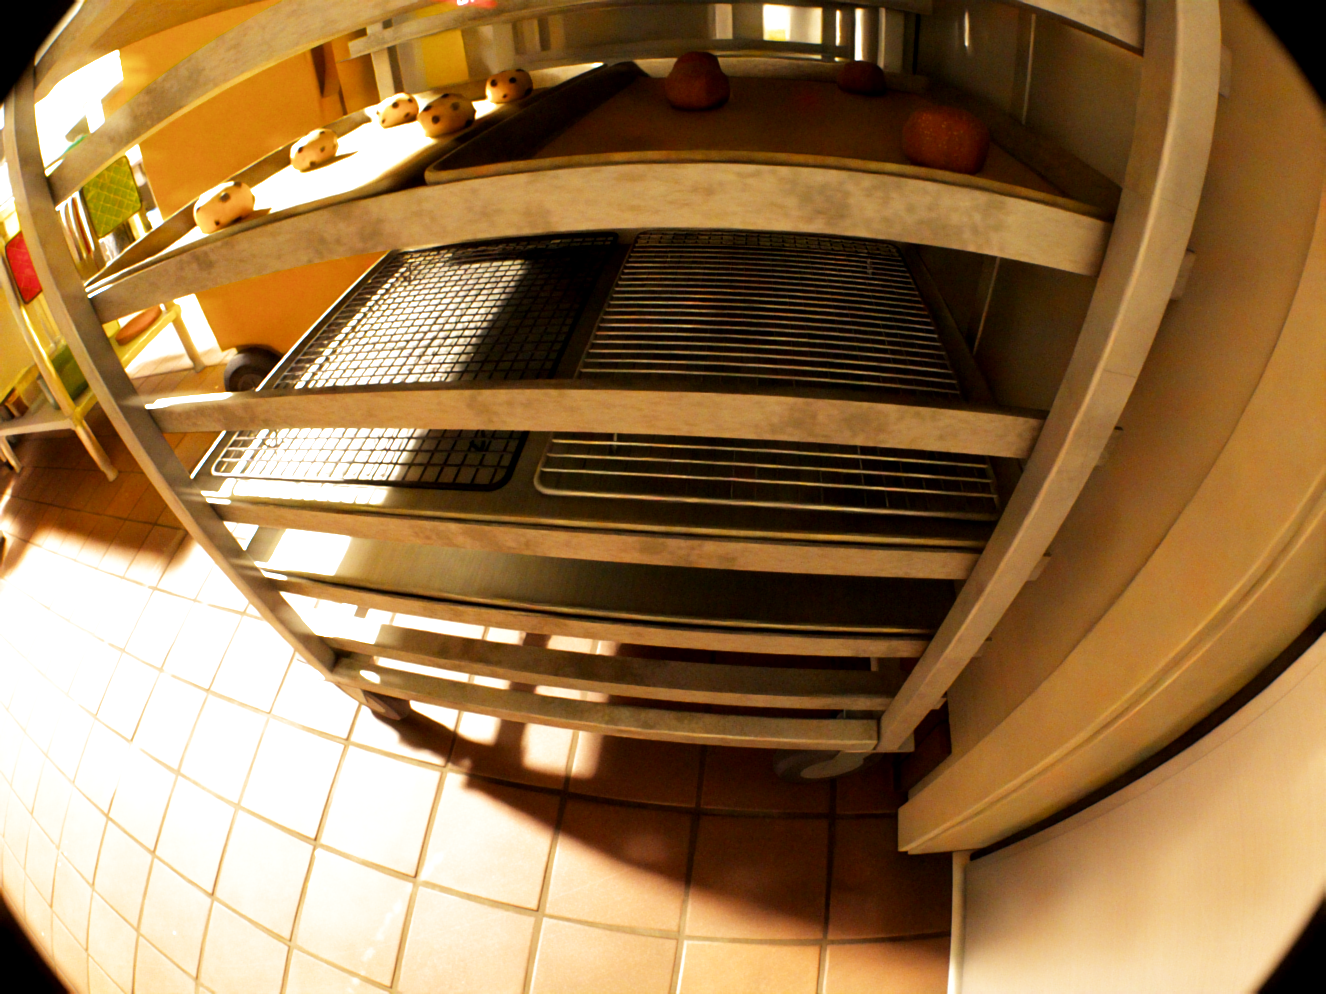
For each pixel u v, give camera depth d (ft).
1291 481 0.402
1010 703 1.296
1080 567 1.041
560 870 1.886
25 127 0.356
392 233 0.682
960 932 1.549
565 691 2.416
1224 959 0.353
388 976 1.526
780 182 0.591
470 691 1.753
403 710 2.163
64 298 0.675
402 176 0.690
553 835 1.987
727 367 1.546
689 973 1.590
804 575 1.491
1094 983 0.712
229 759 2.123
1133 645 0.757
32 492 3.777
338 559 1.606
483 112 1.405
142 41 1.526
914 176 0.571
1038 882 1.165
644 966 1.618
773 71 1.582
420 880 1.835
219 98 2.141
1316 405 0.345
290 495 1.326
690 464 1.218
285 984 1.409
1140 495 0.829
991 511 1.162
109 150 0.514
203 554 3.030
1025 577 0.922
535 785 2.133
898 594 1.428
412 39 1.565
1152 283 0.490
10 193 1.678
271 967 1.447
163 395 4.558
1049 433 0.746
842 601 1.429
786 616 1.413
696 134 0.931
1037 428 0.782
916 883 1.733
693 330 1.568
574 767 2.179
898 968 1.506
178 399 1.135
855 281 1.875
